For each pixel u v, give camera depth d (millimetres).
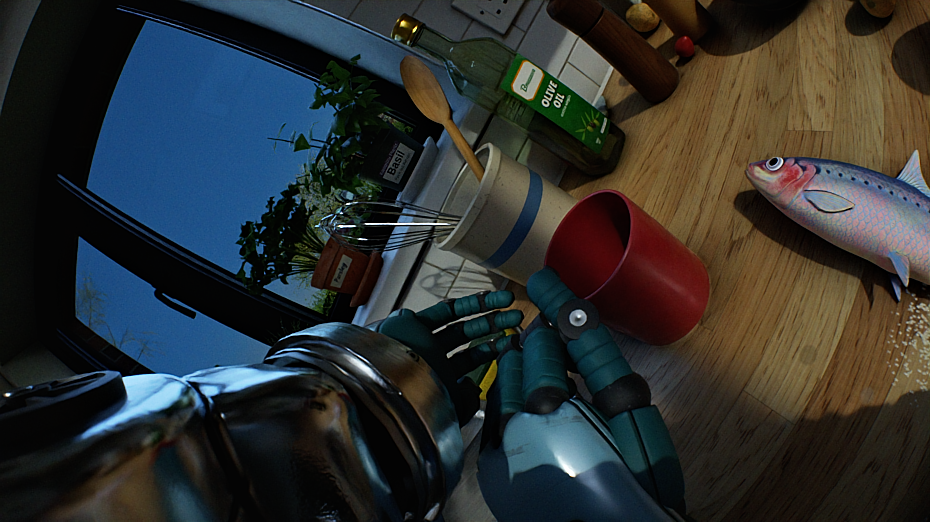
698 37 261
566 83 432
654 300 173
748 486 105
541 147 448
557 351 105
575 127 323
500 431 92
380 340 77
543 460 74
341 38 420
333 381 52
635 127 340
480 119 410
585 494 65
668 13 257
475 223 273
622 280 163
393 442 62
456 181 366
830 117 118
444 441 66
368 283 497
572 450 72
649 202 280
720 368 159
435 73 427
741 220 182
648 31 367
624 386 83
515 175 281
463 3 366
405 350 83
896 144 68
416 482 58
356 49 449
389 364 70
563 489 68
